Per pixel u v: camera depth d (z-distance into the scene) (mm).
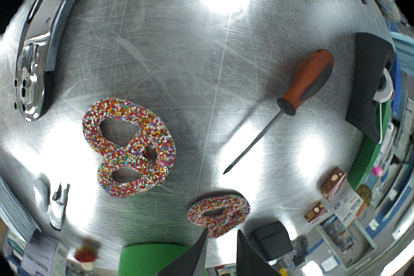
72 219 121
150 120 86
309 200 228
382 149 268
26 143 64
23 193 78
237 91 101
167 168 105
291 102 92
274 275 55
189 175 126
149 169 101
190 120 103
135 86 83
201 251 86
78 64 62
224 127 112
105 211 125
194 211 136
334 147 171
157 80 85
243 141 123
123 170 108
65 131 79
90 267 128
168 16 66
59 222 104
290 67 100
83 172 99
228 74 94
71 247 155
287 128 128
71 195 105
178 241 180
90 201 115
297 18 78
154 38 71
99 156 97
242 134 119
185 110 99
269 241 189
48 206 102
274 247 179
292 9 73
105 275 2535
